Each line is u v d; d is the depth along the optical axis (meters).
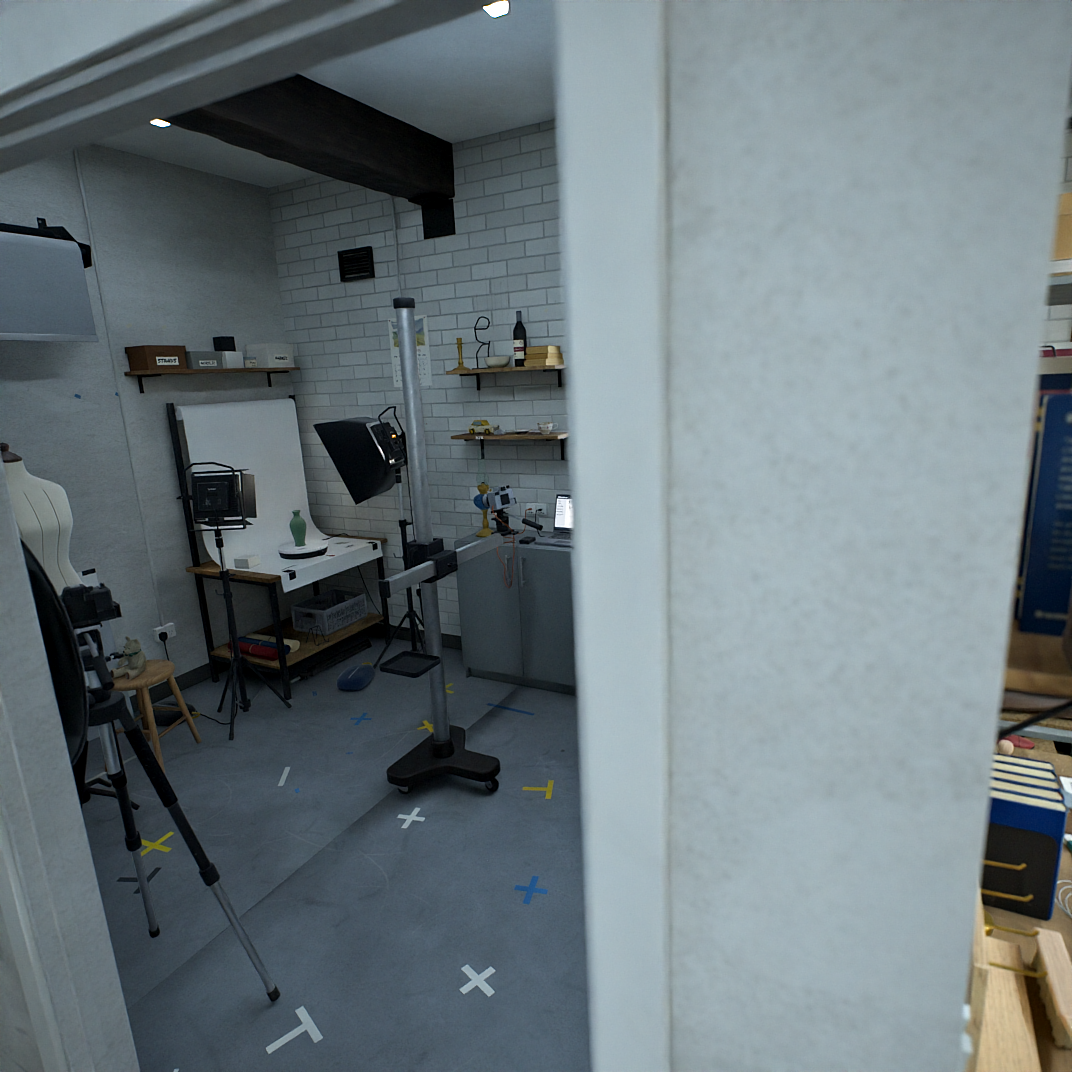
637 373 0.465
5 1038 1.396
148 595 4.054
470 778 3.040
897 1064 0.505
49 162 3.448
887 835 0.470
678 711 0.523
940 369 0.396
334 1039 1.952
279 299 4.736
